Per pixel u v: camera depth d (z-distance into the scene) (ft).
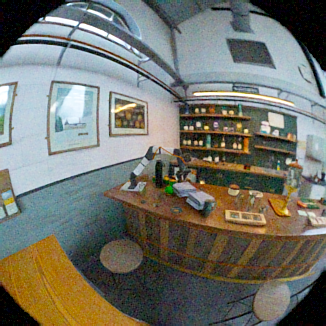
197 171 7.717
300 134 4.127
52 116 2.149
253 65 4.565
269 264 1.826
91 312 0.434
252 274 2.190
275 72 3.650
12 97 0.841
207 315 1.459
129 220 4.394
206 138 8.203
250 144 6.899
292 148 4.872
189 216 2.404
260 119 5.951
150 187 3.986
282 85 3.730
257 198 2.734
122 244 2.605
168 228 3.481
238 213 2.176
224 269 2.759
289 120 4.470
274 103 4.878
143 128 5.751
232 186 3.162
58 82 1.890
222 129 7.756
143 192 3.622
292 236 1.052
